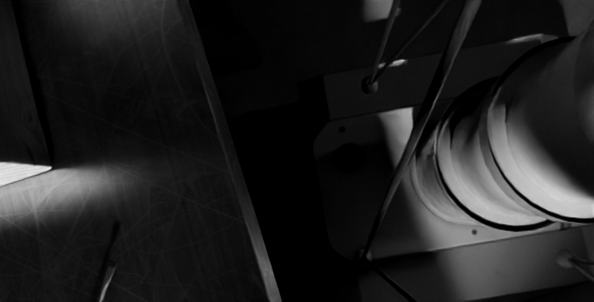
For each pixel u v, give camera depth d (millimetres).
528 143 409
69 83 314
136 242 303
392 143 940
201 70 314
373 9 1212
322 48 1210
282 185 1185
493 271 1015
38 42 317
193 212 303
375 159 939
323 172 941
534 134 392
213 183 304
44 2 320
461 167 603
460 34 256
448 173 648
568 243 1012
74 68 315
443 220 923
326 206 935
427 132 910
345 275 1047
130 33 315
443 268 1020
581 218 480
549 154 379
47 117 313
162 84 311
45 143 305
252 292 297
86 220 306
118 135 310
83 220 306
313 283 1162
